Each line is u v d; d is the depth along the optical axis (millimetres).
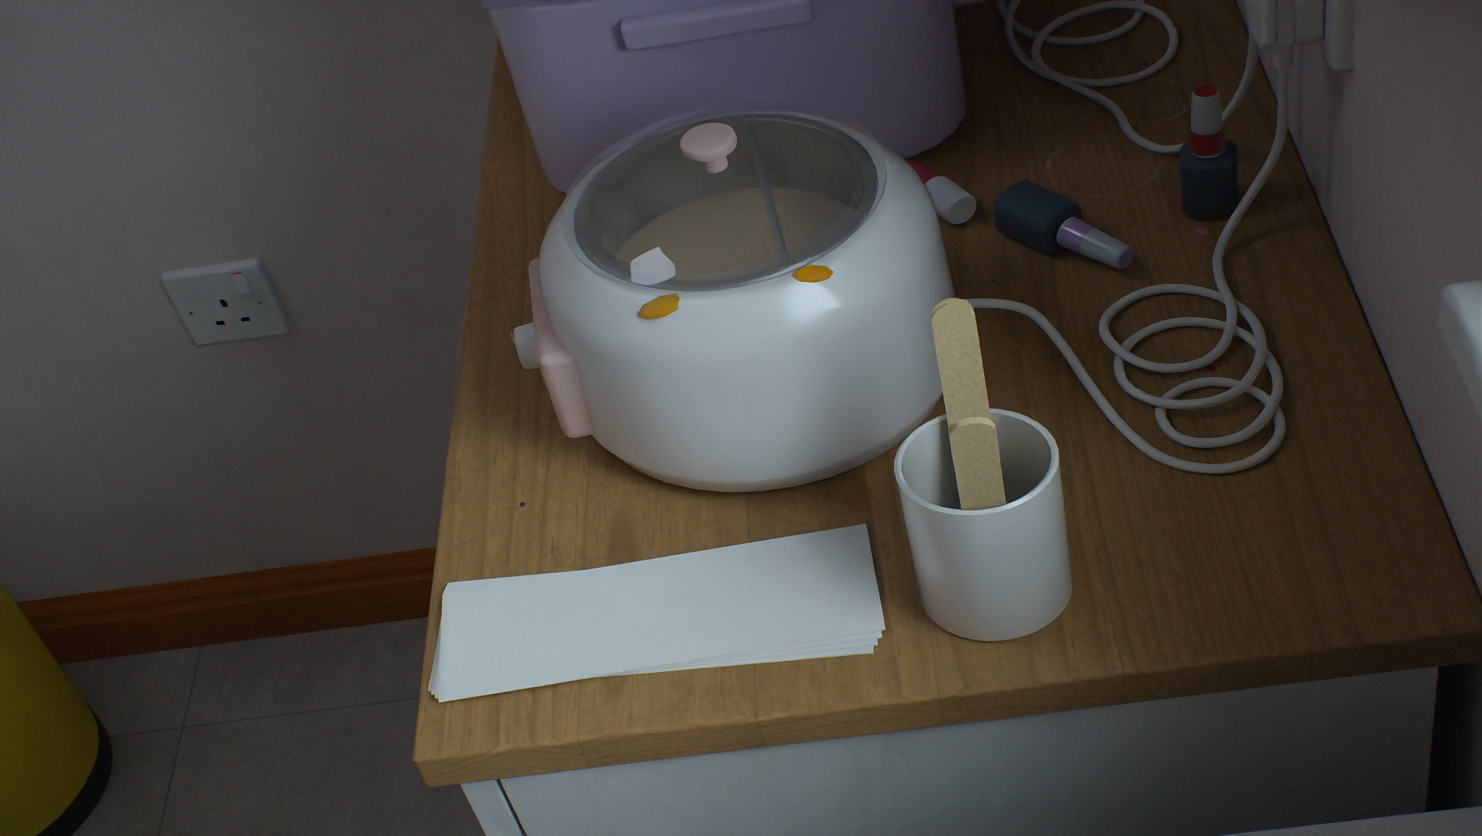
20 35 1580
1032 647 897
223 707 2026
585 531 998
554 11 1091
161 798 1951
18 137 1650
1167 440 979
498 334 1125
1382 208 949
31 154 1662
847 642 913
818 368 935
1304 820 974
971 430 796
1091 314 1056
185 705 2037
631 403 963
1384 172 933
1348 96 983
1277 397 975
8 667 1824
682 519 993
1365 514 923
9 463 1919
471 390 1093
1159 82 1201
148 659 2093
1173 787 951
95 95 1623
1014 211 1090
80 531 1990
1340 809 969
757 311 919
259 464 1931
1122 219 1111
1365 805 967
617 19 1095
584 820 956
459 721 919
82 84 1615
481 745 907
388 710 1987
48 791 1896
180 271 1753
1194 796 957
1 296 1771
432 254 1752
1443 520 913
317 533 2003
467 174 1691
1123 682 882
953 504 924
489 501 1025
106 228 1720
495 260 1177
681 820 958
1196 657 878
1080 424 997
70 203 1700
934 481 907
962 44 1266
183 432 1897
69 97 1623
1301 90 1097
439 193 1704
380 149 1670
